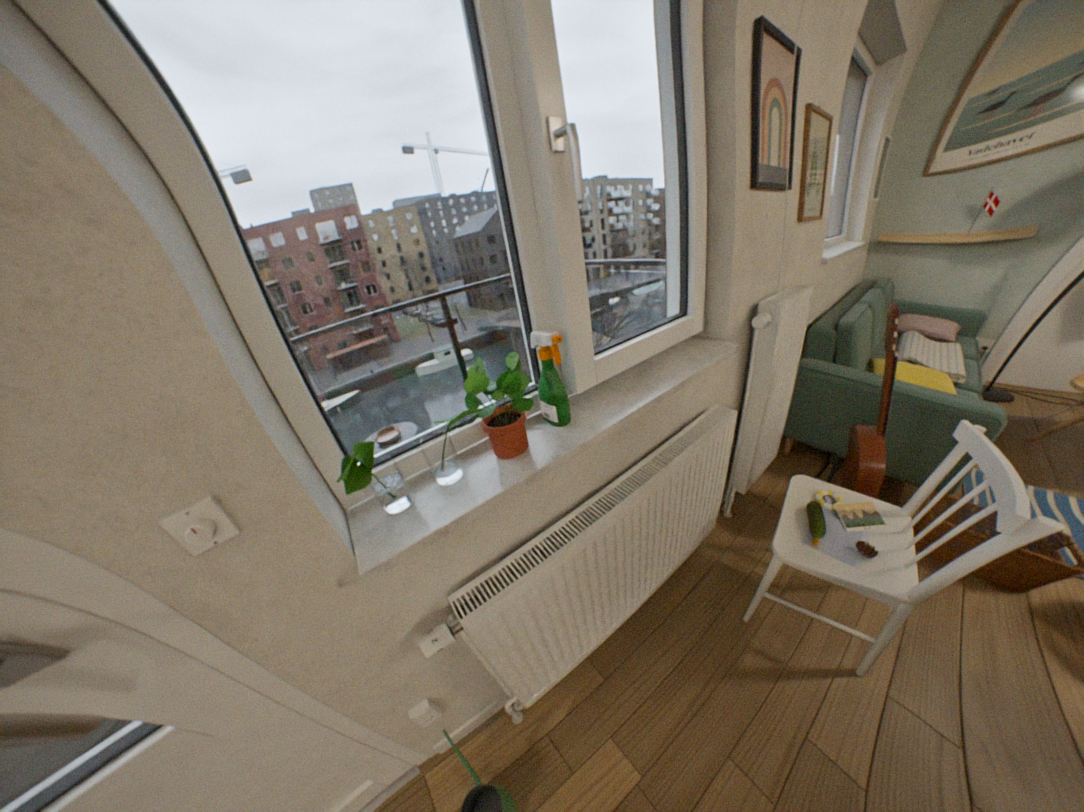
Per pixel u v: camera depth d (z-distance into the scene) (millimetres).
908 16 1314
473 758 845
